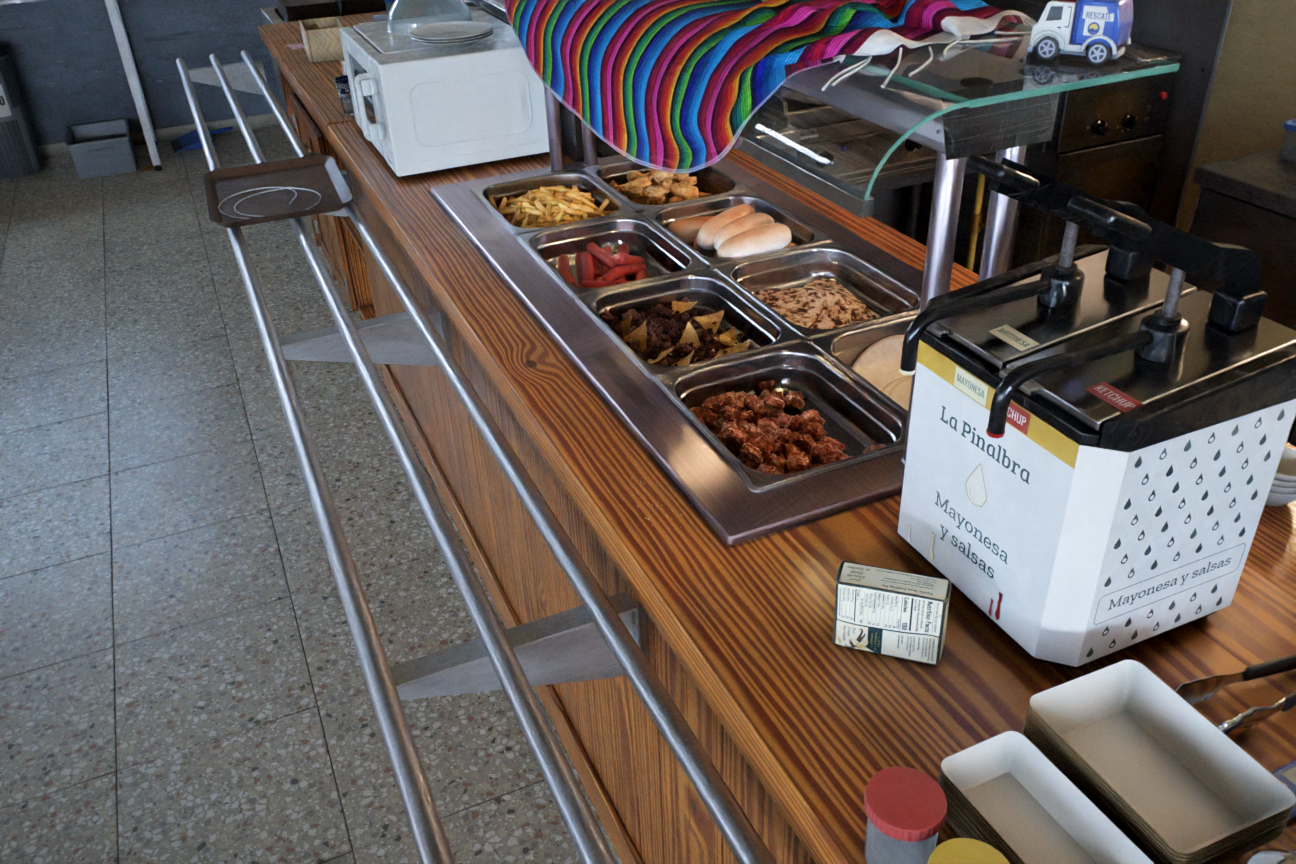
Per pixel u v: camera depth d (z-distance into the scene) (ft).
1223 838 2.646
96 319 13.158
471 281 6.372
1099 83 3.569
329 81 10.756
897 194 12.368
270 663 7.891
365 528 9.269
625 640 4.074
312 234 15.359
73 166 18.570
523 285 6.196
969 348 3.406
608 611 4.218
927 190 12.295
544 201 7.349
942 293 4.030
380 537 9.151
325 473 10.032
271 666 7.864
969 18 4.142
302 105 12.713
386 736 3.734
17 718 7.524
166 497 9.794
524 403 5.120
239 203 8.441
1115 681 3.168
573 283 6.473
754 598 3.854
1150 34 10.678
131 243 15.317
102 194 17.237
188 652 8.026
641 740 5.027
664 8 4.899
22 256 15.045
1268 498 4.148
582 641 4.399
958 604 3.786
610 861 3.260
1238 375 3.038
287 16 14.054
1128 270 3.542
